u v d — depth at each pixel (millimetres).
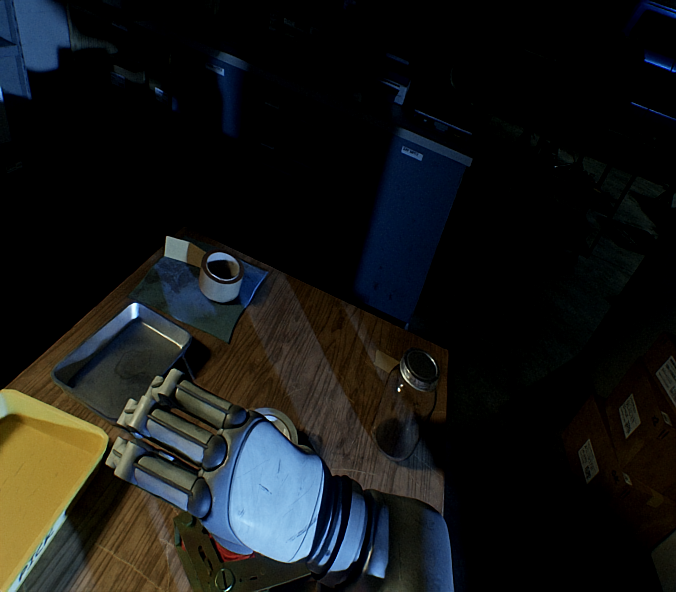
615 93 4711
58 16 2255
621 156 3515
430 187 2037
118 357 763
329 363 904
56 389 692
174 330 817
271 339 907
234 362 835
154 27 2314
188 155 2343
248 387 802
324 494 302
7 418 632
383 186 2102
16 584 491
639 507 1787
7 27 1619
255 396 792
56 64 2323
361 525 294
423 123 1997
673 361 1745
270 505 266
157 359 784
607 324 2725
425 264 2229
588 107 4843
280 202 2386
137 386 732
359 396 863
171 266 980
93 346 746
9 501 560
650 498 1750
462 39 7089
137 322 832
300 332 947
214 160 2310
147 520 592
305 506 286
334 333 975
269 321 944
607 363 2620
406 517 320
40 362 718
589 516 1905
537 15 6698
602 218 5004
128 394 717
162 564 560
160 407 263
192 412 271
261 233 2643
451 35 7764
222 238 2624
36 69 2216
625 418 1873
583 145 3394
